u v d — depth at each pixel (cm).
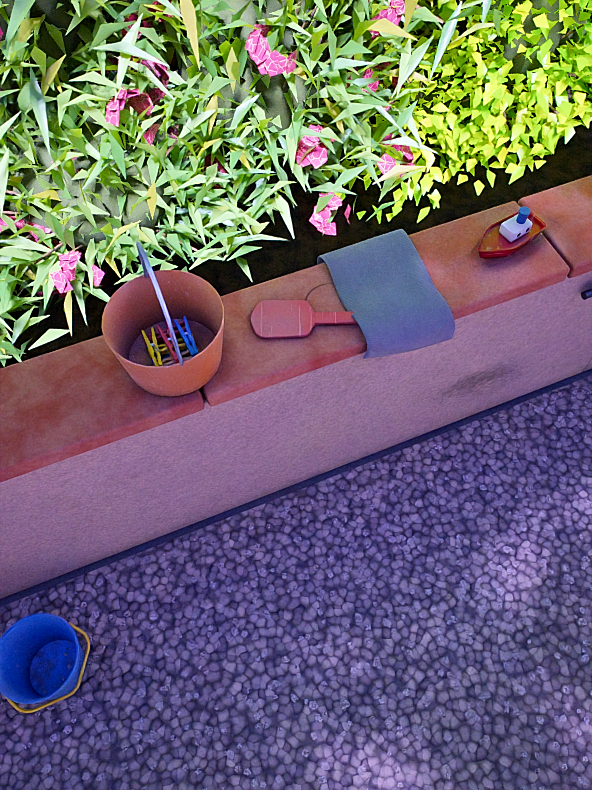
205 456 121.4
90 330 170.5
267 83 115.3
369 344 106.2
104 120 107.4
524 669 129.5
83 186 112.7
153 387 99.8
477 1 117.2
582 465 150.8
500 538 142.6
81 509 119.3
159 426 106.9
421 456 152.3
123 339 104.2
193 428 111.6
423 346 112.1
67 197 105.7
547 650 131.2
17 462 97.7
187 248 130.1
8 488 104.3
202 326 108.9
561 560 140.1
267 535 143.4
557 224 119.9
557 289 122.3
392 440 150.5
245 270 140.6
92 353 107.0
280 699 127.3
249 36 108.4
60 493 111.8
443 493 147.8
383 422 140.4
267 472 137.9
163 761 122.3
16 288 177.6
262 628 133.8
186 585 138.2
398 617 134.6
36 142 116.5
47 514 115.9
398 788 119.8
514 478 149.4
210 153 131.9
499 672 129.3
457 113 154.6
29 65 92.6
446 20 125.1
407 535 143.1
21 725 125.5
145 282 102.4
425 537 142.8
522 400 161.0
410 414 142.6
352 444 143.5
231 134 121.2
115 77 113.4
